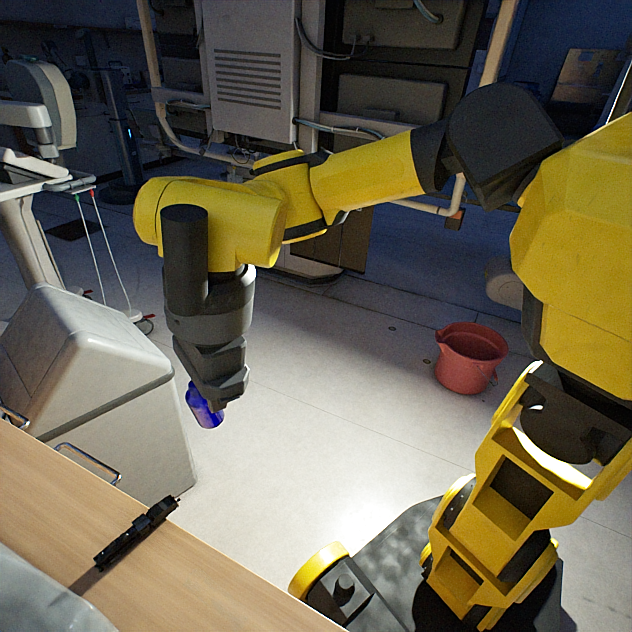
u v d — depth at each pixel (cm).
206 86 145.8
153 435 118.6
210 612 44.2
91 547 49.1
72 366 89.9
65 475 56.8
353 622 99.6
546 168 38.6
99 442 105.6
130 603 44.6
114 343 96.7
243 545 130.4
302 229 57.1
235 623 43.5
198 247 30.5
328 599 102.3
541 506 67.4
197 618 43.7
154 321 228.3
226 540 131.4
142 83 429.4
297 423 172.8
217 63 134.6
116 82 332.9
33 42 378.5
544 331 46.5
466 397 189.6
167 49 166.9
